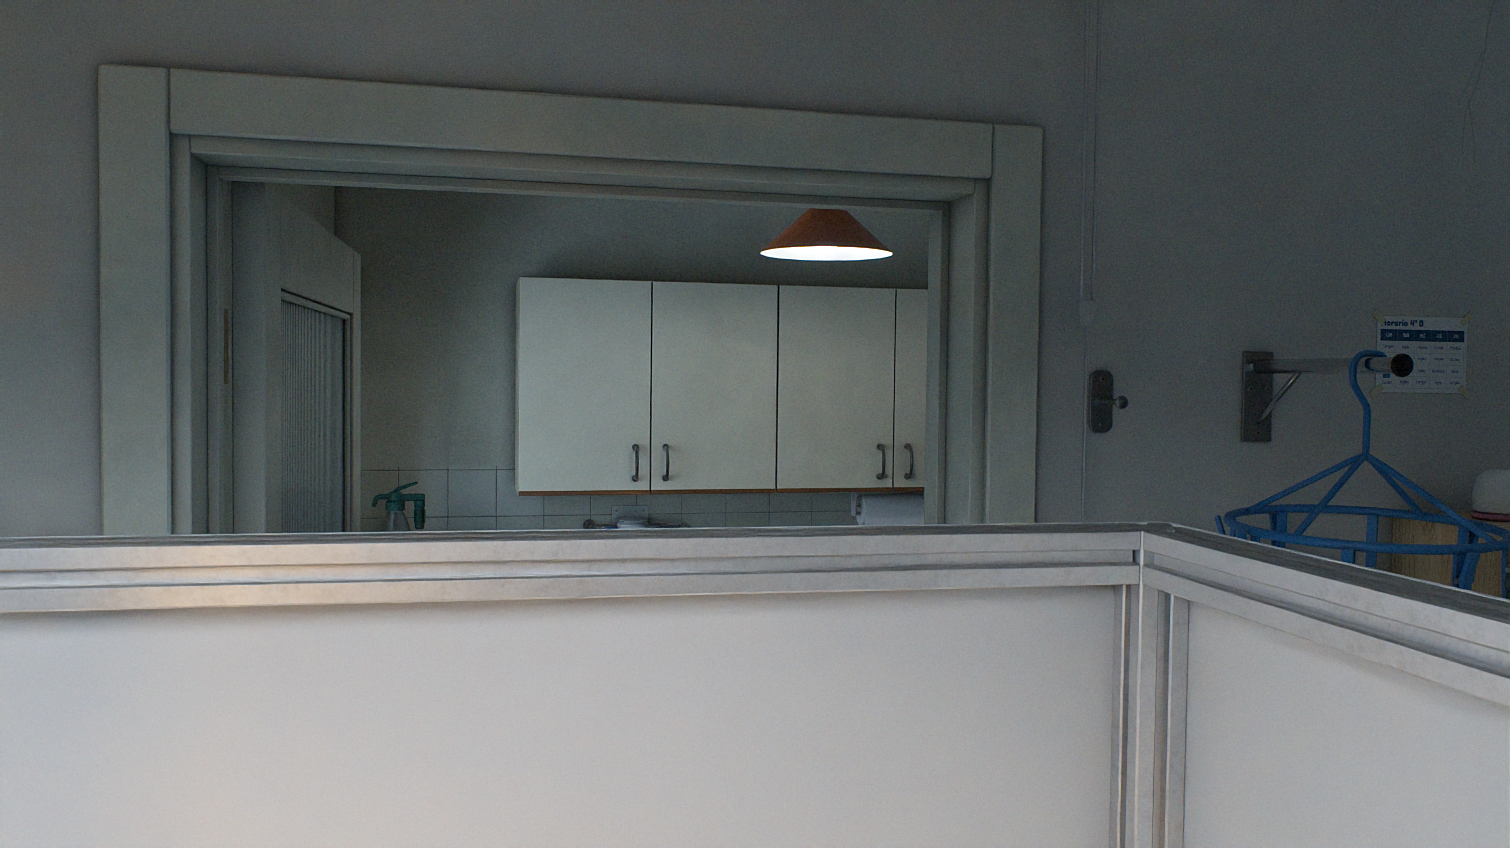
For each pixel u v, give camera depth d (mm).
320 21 1295
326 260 1904
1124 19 1521
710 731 844
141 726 769
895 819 874
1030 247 1485
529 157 1351
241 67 1278
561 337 3589
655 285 3650
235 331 1436
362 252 3730
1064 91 1505
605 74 1369
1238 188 1569
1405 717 660
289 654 785
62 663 758
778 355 3754
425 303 3780
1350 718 703
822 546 814
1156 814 882
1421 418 1650
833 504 4125
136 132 1242
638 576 789
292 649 786
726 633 844
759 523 4065
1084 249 1481
